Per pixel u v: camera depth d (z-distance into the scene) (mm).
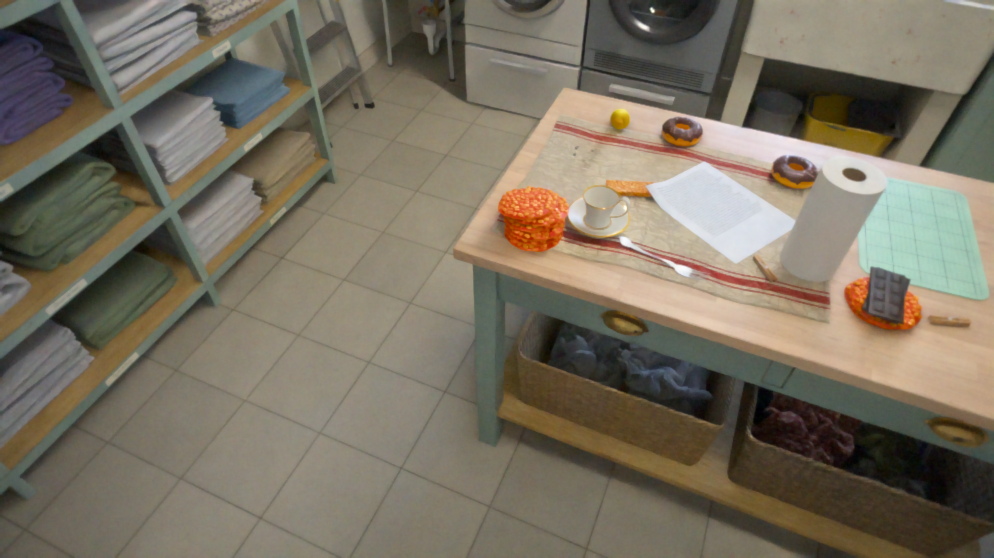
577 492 1862
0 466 1728
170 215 2018
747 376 1273
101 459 1932
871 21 2352
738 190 1455
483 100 3275
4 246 1752
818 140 2839
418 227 2662
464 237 1346
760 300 1222
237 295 2396
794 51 2538
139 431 1998
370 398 2083
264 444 1968
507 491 1864
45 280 1772
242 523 1797
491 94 3228
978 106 2397
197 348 2224
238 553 1740
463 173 2918
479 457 1938
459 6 3665
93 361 2015
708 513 1819
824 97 2948
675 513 1819
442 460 1931
